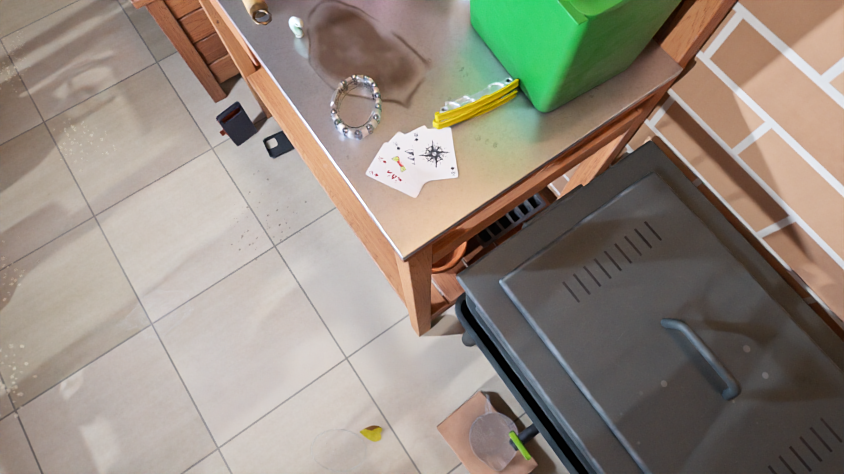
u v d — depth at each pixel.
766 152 0.672
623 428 0.656
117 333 1.402
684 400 0.667
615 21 0.473
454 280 1.231
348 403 1.346
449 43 0.653
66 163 1.567
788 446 0.650
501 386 1.361
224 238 1.491
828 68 0.544
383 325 1.412
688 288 0.715
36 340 1.396
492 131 0.612
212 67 1.518
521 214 1.232
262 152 1.582
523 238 0.754
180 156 1.576
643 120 0.817
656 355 0.685
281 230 1.500
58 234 1.493
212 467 1.296
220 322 1.413
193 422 1.330
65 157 1.574
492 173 0.595
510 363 0.817
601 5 0.432
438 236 0.577
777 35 0.570
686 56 0.644
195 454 1.305
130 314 1.419
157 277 1.453
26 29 1.727
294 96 0.627
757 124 0.659
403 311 1.425
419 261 0.669
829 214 0.645
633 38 0.544
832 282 0.702
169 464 1.298
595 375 0.677
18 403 1.343
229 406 1.343
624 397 0.668
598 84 0.624
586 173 0.991
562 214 0.767
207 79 1.534
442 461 1.302
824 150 0.601
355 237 1.494
